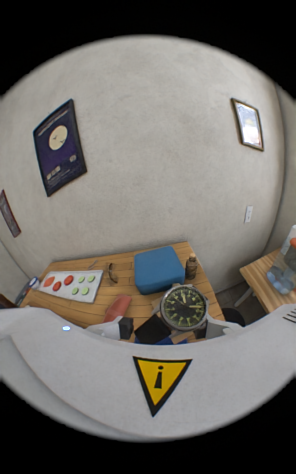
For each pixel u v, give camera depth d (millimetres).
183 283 303
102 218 464
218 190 382
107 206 434
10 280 580
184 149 299
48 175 307
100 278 390
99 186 384
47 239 525
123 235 514
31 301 271
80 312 258
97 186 383
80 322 223
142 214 458
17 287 670
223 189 376
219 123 193
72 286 371
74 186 370
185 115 203
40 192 351
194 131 244
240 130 176
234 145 240
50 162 273
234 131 195
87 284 376
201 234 511
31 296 302
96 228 491
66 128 196
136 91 136
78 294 329
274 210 381
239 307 644
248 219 443
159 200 425
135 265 347
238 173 316
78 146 258
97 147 287
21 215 403
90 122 210
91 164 326
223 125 194
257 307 516
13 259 724
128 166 346
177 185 387
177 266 301
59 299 305
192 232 505
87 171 341
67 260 624
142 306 269
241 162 280
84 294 323
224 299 812
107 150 300
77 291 339
